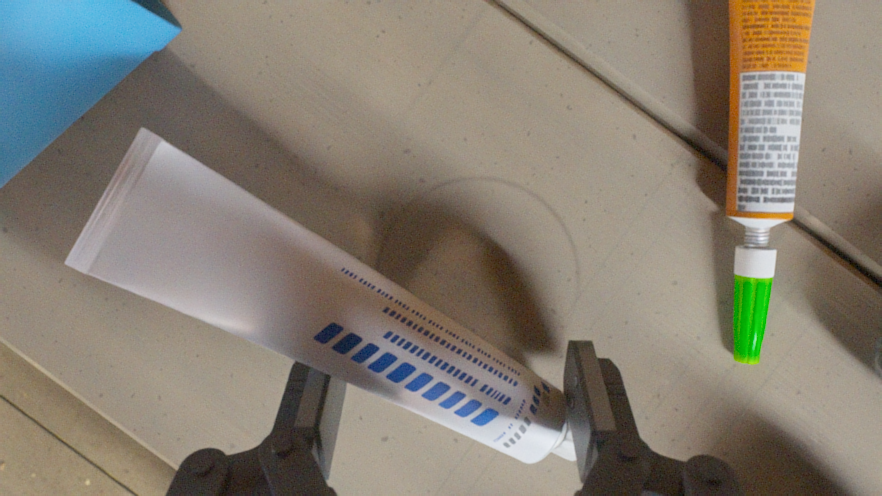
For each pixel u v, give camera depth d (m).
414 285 0.206
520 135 0.205
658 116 0.208
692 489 0.143
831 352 0.206
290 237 0.162
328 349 0.166
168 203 0.156
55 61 0.161
